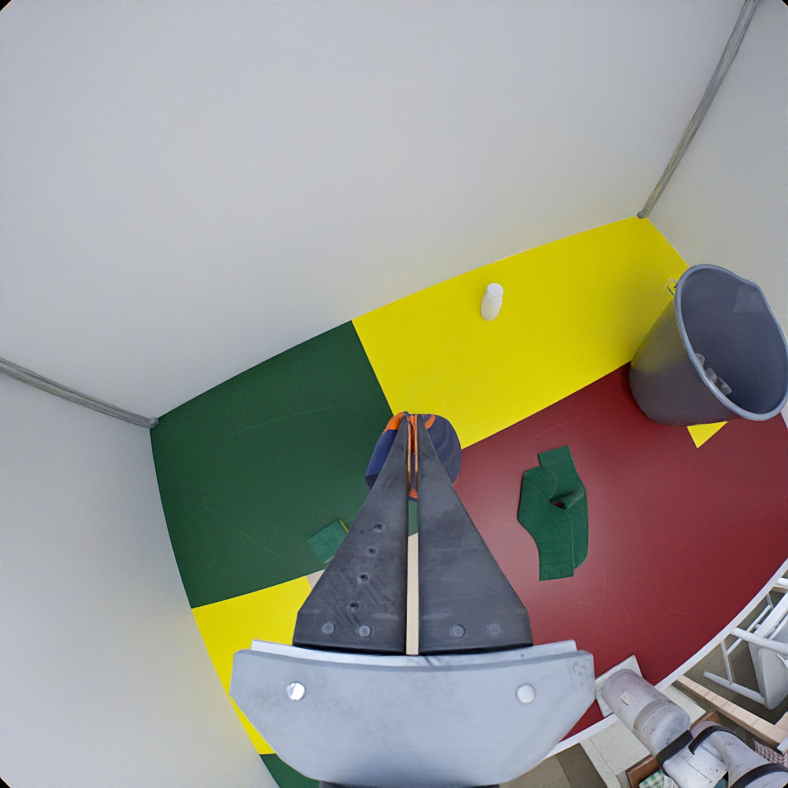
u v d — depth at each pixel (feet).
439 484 0.485
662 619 1.600
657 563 1.744
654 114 1.476
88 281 1.194
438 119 1.292
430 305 2.553
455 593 0.342
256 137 1.066
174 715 1.238
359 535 0.418
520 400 2.238
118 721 0.894
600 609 1.716
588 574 1.809
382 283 2.339
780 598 2.820
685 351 1.366
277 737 0.202
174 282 1.514
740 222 1.675
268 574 2.042
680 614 1.581
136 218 1.096
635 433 2.056
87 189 0.850
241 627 1.925
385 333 2.517
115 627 1.286
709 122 1.436
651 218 2.609
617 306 2.380
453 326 2.473
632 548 1.813
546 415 2.183
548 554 1.885
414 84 1.087
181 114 0.829
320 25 0.738
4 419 1.112
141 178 0.960
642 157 1.889
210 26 0.592
